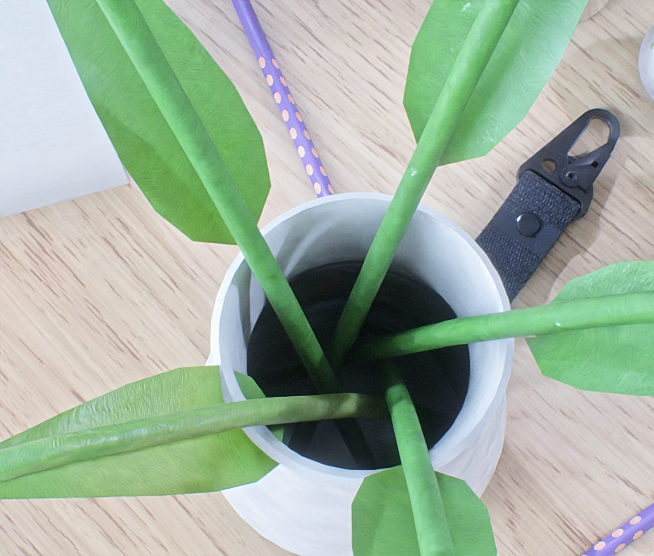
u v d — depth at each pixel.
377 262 0.323
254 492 0.380
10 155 0.457
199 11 0.534
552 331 0.281
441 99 0.278
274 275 0.311
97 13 0.272
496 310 0.314
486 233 0.502
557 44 0.270
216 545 0.482
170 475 0.287
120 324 0.502
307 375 0.419
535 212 0.505
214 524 0.484
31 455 0.258
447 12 0.278
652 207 0.514
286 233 0.321
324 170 0.515
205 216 0.300
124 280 0.506
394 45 0.531
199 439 0.299
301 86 0.526
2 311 0.503
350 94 0.525
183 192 0.293
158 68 0.255
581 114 0.524
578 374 0.277
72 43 0.270
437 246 0.327
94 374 0.497
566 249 0.510
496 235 0.502
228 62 0.529
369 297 0.336
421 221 0.320
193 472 0.292
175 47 0.278
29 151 0.458
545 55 0.272
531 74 0.276
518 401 0.495
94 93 0.274
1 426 0.492
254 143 0.294
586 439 0.492
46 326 0.502
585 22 0.534
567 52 0.530
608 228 0.512
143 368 0.498
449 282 0.340
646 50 0.501
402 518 0.281
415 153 0.293
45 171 0.480
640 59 0.506
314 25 0.533
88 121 0.448
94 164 0.487
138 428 0.272
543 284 0.507
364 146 0.520
